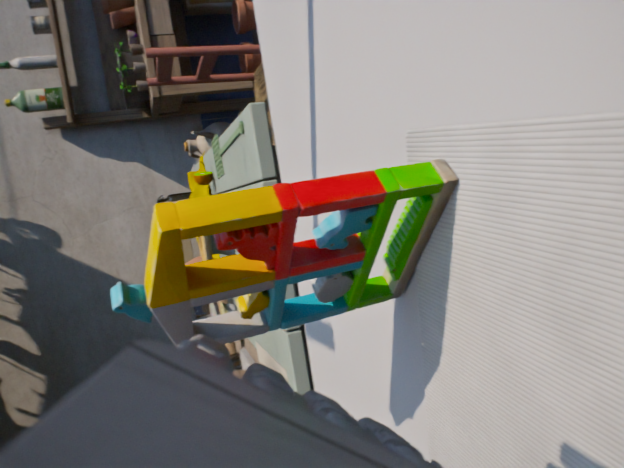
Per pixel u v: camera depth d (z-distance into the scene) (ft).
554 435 0.853
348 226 1.007
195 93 6.572
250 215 0.853
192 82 6.267
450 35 0.961
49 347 7.494
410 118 1.158
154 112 7.300
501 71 0.846
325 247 1.043
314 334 2.285
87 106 7.585
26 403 7.404
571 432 0.813
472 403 1.088
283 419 0.190
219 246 0.902
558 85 0.736
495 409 1.009
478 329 1.020
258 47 5.391
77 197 7.574
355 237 1.109
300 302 1.251
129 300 0.964
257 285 1.038
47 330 7.480
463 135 0.957
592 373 0.750
